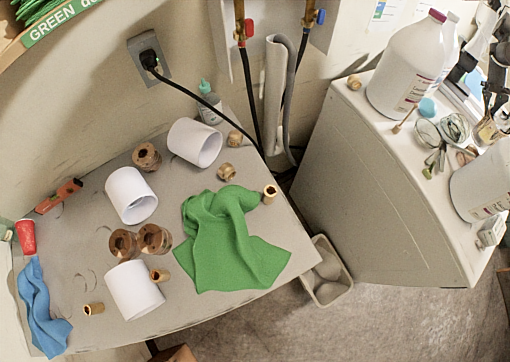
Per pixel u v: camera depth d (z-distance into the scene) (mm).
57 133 356
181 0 289
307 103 812
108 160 534
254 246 421
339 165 679
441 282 358
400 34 308
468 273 272
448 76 500
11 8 63
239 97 608
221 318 1065
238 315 1073
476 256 284
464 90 471
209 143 524
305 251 416
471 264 279
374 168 515
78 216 455
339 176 708
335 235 942
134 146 552
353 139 553
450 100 513
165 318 353
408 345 857
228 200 385
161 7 282
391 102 417
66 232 433
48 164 398
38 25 72
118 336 322
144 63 293
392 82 379
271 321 1051
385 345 893
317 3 397
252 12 374
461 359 653
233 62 484
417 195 393
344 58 653
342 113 547
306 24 408
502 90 213
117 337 320
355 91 506
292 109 800
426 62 286
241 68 513
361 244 732
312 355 928
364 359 869
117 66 335
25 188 388
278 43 428
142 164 468
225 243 425
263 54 502
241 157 522
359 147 542
